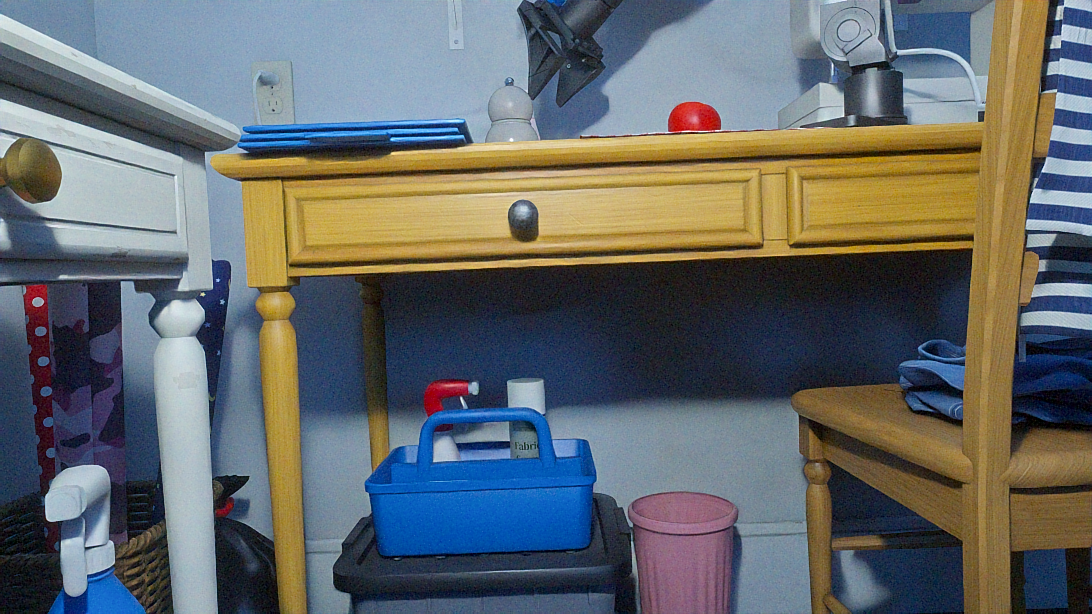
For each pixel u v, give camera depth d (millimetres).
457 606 954
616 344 1316
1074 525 653
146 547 826
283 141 743
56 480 522
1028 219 549
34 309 999
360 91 1296
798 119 1025
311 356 1318
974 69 1063
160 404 586
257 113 1197
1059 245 607
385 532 983
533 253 784
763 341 1314
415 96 1296
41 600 775
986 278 621
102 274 473
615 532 1046
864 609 1318
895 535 1018
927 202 781
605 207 783
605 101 1296
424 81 1295
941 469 686
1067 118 536
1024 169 598
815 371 1317
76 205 433
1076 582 1019
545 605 954
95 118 473
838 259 1307
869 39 821
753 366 1317
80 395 751
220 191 1305
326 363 1319
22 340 1082
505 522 981
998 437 637
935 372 792
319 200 785
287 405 806
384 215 784
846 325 1313
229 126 614
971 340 646
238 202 1306
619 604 1319
